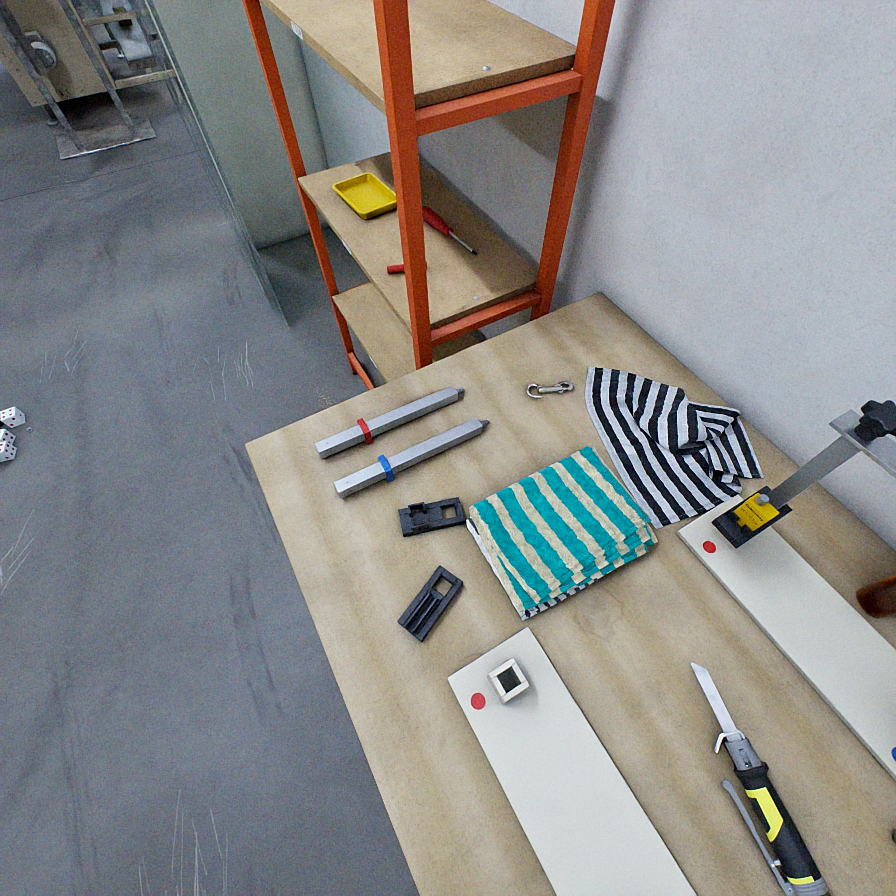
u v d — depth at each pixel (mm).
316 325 2114
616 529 630
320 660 1353
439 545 654
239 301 2209
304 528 670
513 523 636
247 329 2105
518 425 765
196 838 1139
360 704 549
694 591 616
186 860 1117
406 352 1446
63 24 2911
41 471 1711
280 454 739
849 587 616
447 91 622
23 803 1180
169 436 1790
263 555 1528
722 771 510
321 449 709
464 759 518
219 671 1341
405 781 508
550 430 759
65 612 1435
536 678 553
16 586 1481
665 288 798
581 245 936
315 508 687
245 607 1438
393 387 812
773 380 695
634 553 626
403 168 637
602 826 478
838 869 465
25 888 1093
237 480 1681
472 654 577
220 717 1278
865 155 491
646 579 625
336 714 1279
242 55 1829
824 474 475
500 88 653
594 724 535
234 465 1716
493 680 522
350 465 727
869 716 528
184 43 1722
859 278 544
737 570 620
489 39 706
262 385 1924
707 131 623
